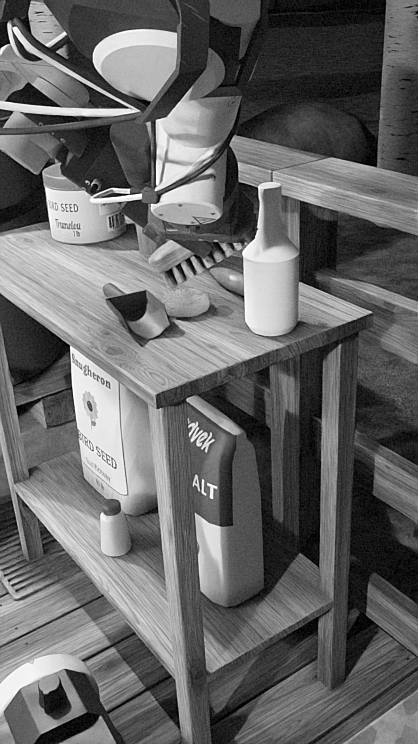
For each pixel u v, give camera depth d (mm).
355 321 1185
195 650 1278
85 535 1657
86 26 435
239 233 902
